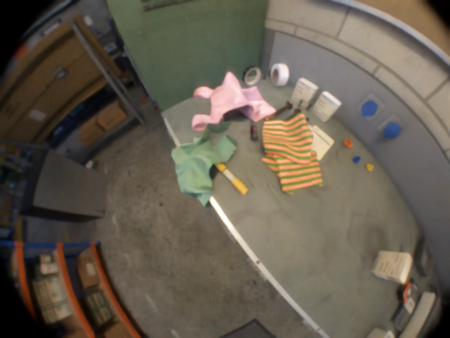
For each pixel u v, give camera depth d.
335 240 0.268
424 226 0.213
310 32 0.311
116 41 1.434
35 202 0.310
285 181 0.325
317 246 0.266
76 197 0.742
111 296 0.586
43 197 0.392
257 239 0.280
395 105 0.224
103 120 1.138
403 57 0.127
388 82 0.213
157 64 0.359
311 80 0.455
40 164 0.430
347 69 0.299
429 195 0.190
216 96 0.444
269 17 0.371
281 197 0.324
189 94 0.574
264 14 0.362
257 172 0.354
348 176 0.349
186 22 0.279
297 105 0.490
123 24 0.172
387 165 0.340
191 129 0.421
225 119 0.441
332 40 0.275
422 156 0.195
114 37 1.332
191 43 0.363
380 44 0.160
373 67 0.227
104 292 0.580
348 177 0.348
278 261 0.255
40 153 1.379
